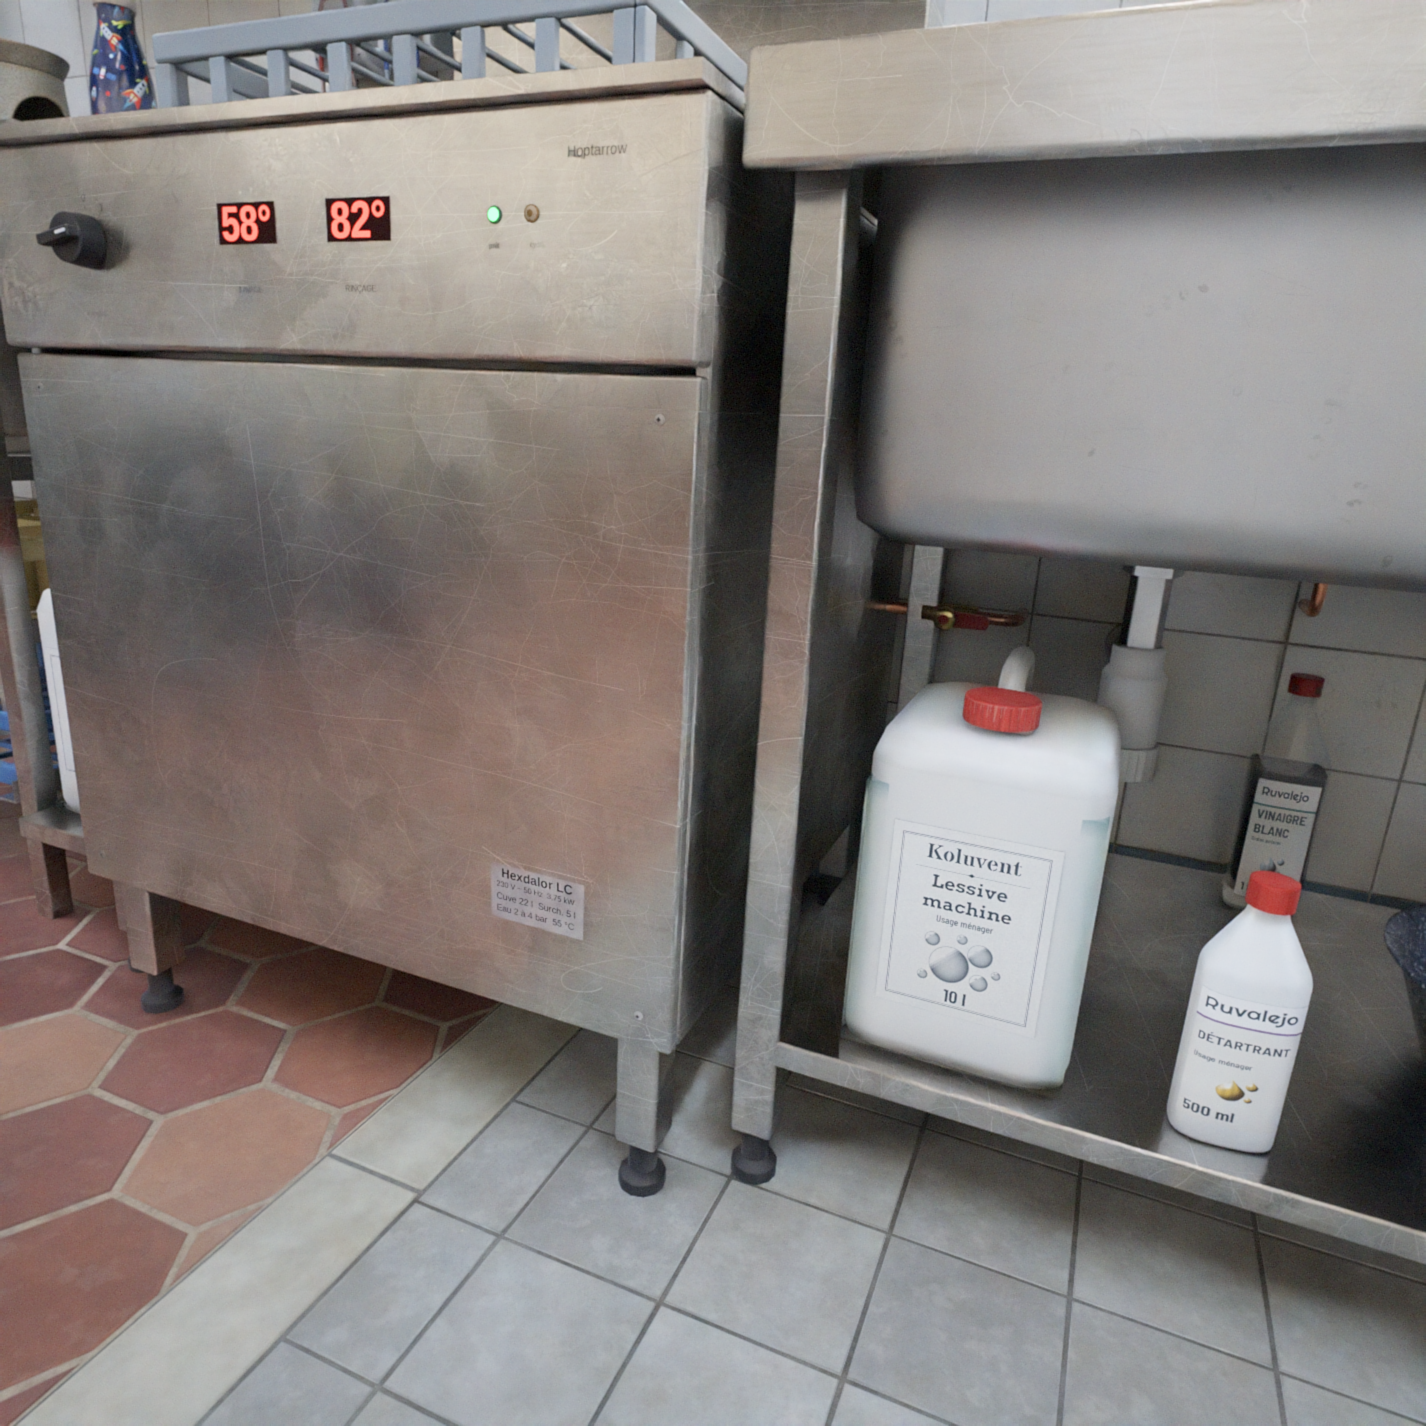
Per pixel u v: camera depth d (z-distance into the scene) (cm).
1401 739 116.9
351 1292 76.7
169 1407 67.2
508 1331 74.2
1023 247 66.6
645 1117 85.2
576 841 78.5
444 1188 87.5
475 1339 73.4
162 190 78.2
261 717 89.2
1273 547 65.3
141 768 97.5
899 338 71.3
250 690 88.9
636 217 63.6
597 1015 82.0
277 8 152.9
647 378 66.8
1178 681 125.1
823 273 68.3
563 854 79.3
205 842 96.4
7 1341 71.3
